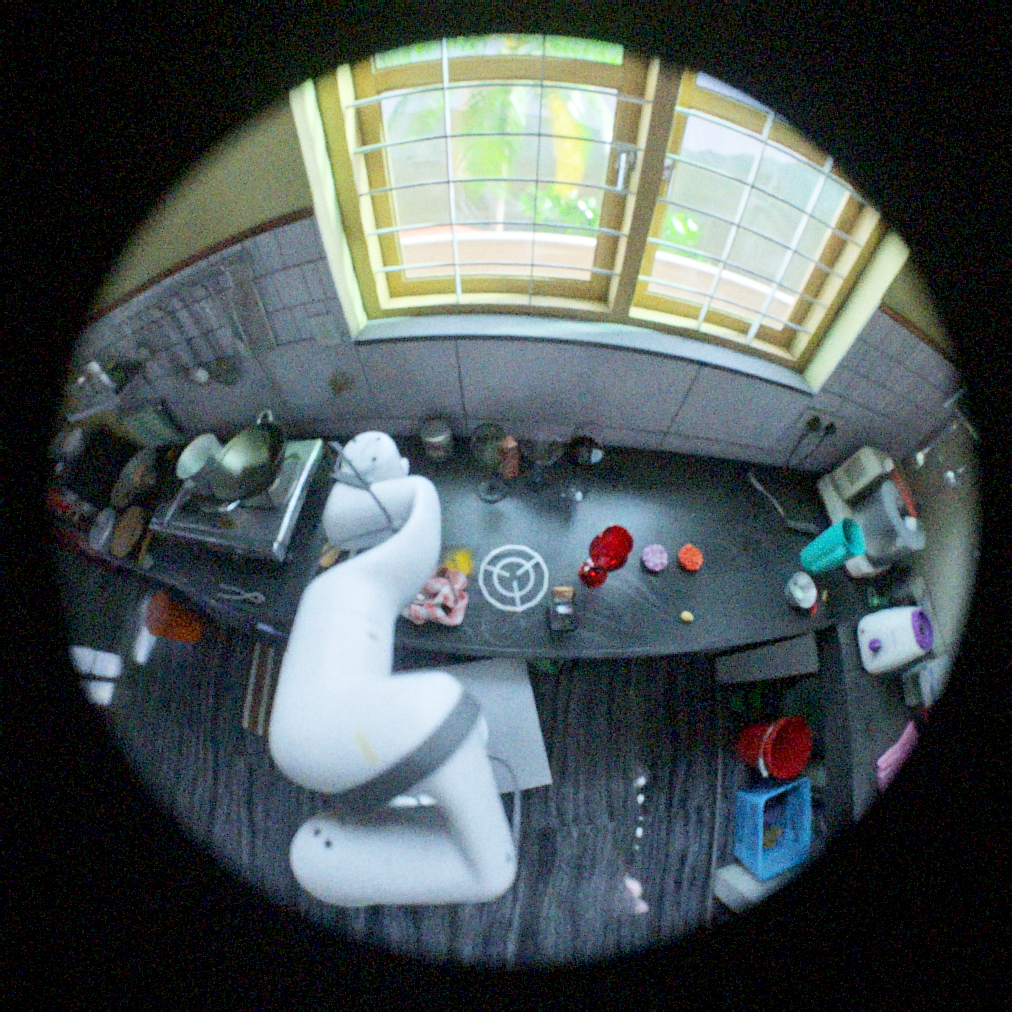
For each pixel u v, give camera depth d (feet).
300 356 2.250
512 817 3.221
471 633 2.224
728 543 2.619
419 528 0.978
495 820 0.467
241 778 2.951
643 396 2.574
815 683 3.530
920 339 1.239
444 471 2.953
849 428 2.384
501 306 2.276
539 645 2.190
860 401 2.042
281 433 2.374
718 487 2.946
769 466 3.140
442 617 2.164
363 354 2.299
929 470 2.084
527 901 2.394
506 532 2.651
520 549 2.577
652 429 2.908
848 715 1.627
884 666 1.589
